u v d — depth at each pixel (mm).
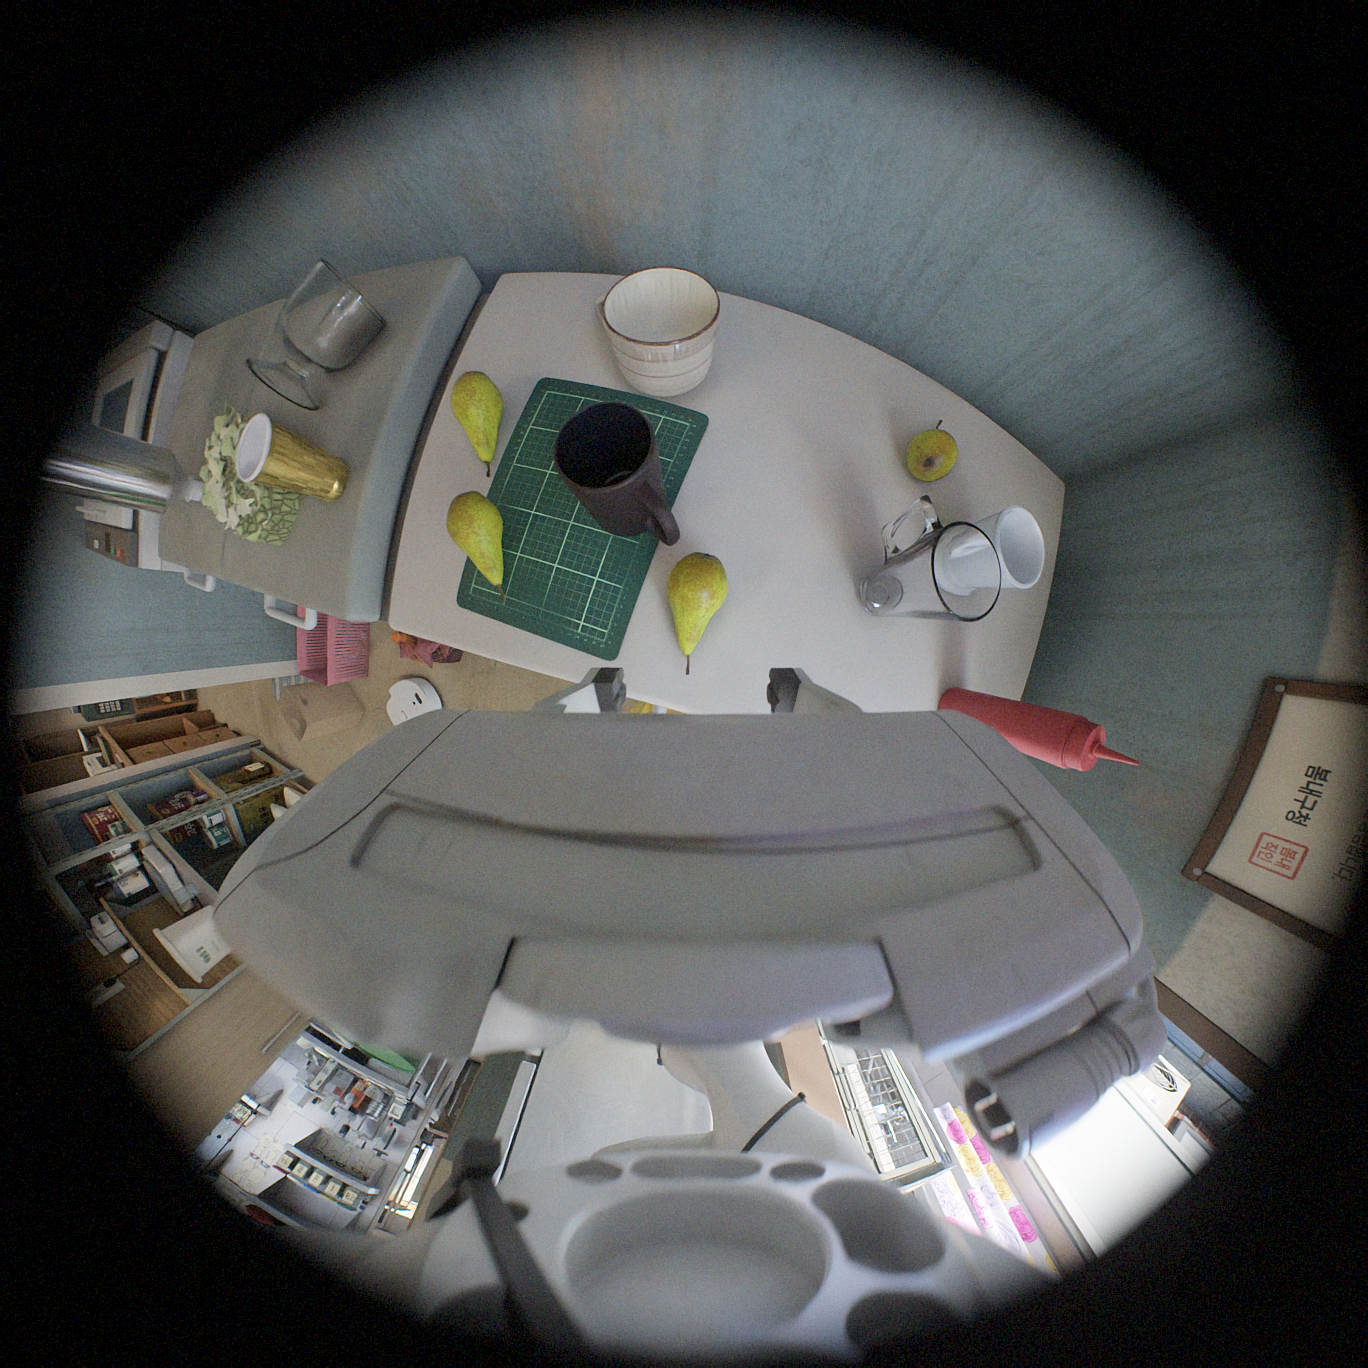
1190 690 135
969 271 121
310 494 177
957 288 141
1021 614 288
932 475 222
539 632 278
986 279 119
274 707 1101
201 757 757
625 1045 564
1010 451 242
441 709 75
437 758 57
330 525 213
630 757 61
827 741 65
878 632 290
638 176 108
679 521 263
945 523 265
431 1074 1190
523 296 191
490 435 217
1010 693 311
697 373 201
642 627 283
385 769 51
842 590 280
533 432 234
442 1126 1266
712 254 186
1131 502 190
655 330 201
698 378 209
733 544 269
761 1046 178
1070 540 286
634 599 275
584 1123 354
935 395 230
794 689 109
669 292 162
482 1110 529
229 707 1080
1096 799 215
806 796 51
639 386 211
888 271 155
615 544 263
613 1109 399
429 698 1060
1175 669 151
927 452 207
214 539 190
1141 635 190
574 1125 344
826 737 66
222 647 518
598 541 262
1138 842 157
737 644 289
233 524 154
